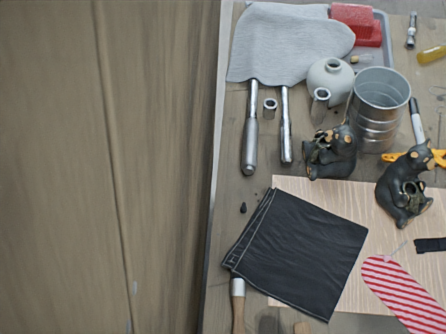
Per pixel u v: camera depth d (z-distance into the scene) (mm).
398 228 1315
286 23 1598
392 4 2983
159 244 617
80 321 291
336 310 1207
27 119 194
